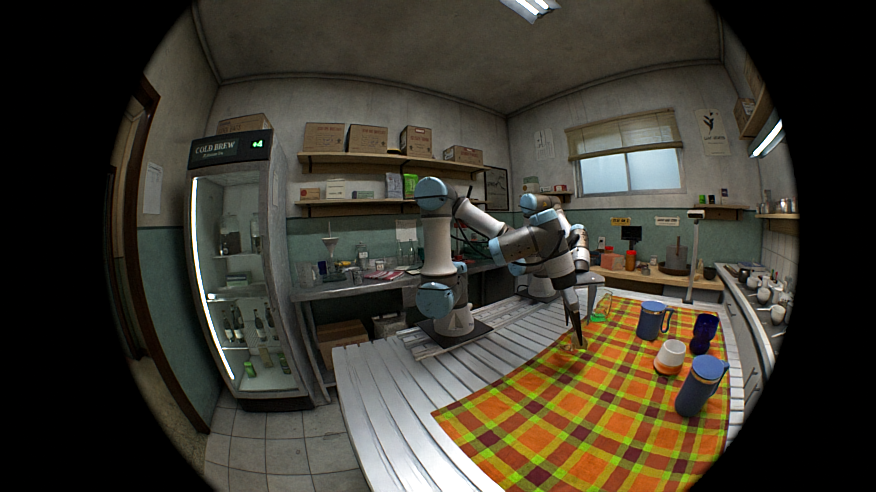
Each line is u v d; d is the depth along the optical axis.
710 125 0.633
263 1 0.328
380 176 1.817
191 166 0.516
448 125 2.177
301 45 0.933
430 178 0.457
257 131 0.762
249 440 0.421
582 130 1.788
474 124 2.373
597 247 1.825
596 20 0.734
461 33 1.156
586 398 0.291
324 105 1.467
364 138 1.500
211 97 0.733
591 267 1.481
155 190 0.321
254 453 0.349
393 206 1.884
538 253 0.840
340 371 0.421
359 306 1.747
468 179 2.327
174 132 0.397
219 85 0.781
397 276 1.383
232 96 0.920
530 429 0.252
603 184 1.807
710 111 0.580
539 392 0.346
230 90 0.886
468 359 0.503
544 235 0.408
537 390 0.354
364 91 1.651
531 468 0.168
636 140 1.327
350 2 0.689
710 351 0.201
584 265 0.503
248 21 0.406
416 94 1.946
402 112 1.883
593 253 1.567
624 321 0.546
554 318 0.693
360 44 1.148
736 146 0.431
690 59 0.505
